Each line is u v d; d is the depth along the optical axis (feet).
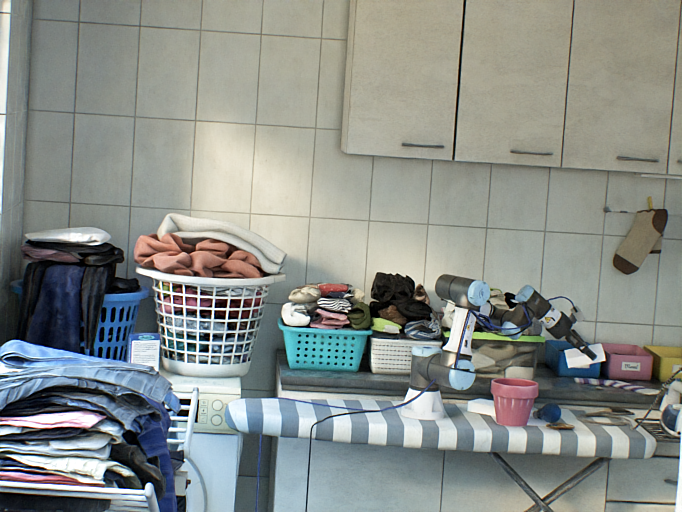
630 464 18.113
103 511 13.422
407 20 18.120
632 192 19.503
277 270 18.337
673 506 18.197
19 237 18.893
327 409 16.994
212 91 19.079
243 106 19.119
